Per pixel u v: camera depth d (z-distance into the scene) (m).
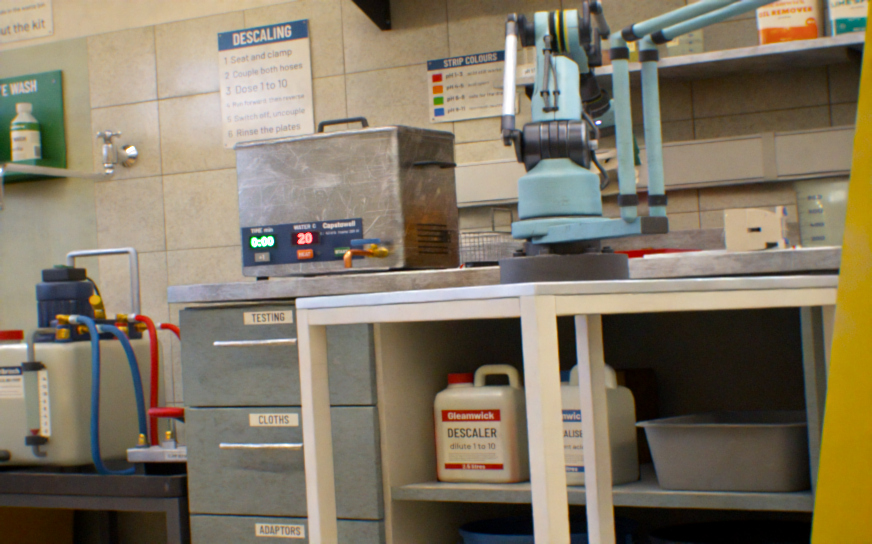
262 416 2.869
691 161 3.060
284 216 2.904
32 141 3.927
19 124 3.923
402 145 2.799
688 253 2.556
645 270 2.464
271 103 3.607
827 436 1.144
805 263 2.335
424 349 2.868
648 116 1.981
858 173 1.140
